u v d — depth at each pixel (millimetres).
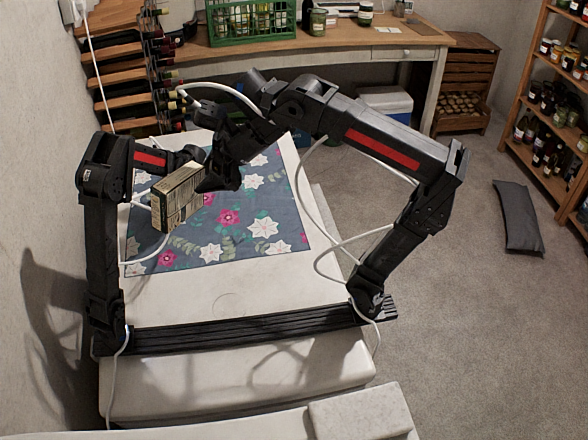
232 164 631
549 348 1651
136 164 713
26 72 787
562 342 1666
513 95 2990
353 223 2252
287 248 1019
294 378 774
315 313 863
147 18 1345
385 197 2407
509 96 3045
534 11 2466
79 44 1185
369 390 389
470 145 2832
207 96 2699
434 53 2212
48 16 907
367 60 2168
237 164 660
